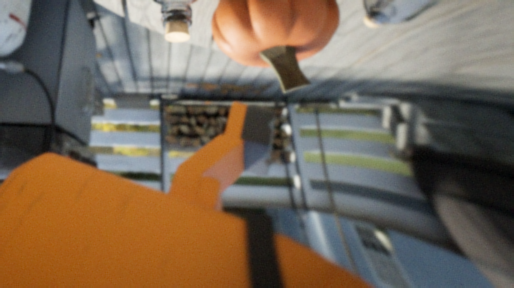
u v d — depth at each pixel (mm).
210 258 83
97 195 101
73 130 1460
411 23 407
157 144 3731
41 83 1240
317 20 298
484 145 3036
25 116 1246
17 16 1172
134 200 98
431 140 3056
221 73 2915
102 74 3128
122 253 87
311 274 79
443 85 2821
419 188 3153
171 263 83
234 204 3334
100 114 3738
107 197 100
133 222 93
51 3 1456
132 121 3873
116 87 3490
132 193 100
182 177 109
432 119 3066
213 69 2839
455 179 2961
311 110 6102
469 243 2949
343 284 78
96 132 3868
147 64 2822
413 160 3137
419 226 3226
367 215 3252
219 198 105
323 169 3423
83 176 107
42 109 1250
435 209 3076
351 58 514
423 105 3114
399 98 3142
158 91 3535
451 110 3092
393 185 3335
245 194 3408
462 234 2964
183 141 3318
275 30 303
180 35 219
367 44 466
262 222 87
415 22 404
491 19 389
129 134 3814
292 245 83
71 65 1440
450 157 2997
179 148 3351
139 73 3045
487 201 2883
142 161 3671
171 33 218
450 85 2803
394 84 2927
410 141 3233
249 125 121
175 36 221
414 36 436
